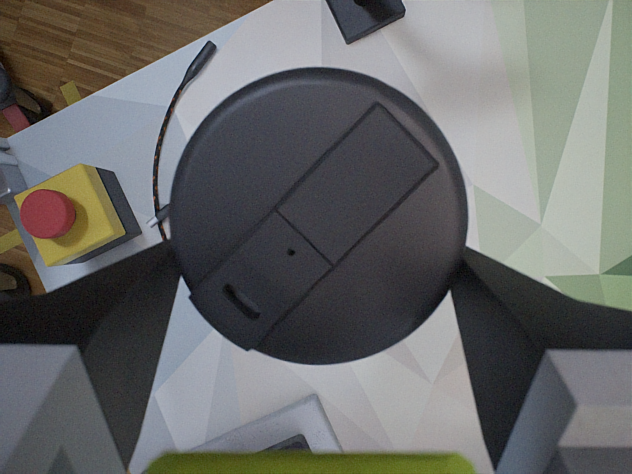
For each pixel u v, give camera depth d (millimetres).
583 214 414
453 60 419
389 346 120
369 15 411
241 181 113
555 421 73
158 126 438
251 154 112
